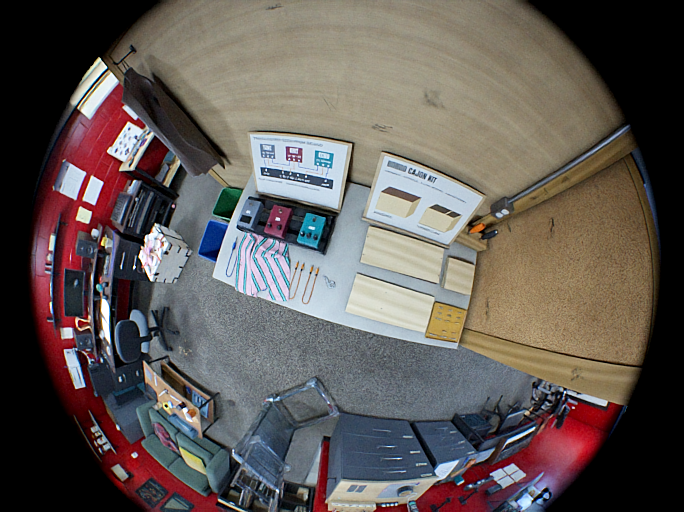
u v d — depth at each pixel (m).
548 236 0.377
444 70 0.218
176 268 1.443
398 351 1.485
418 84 0.287
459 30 0.098
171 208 1.644
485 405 1.352
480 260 0.809
